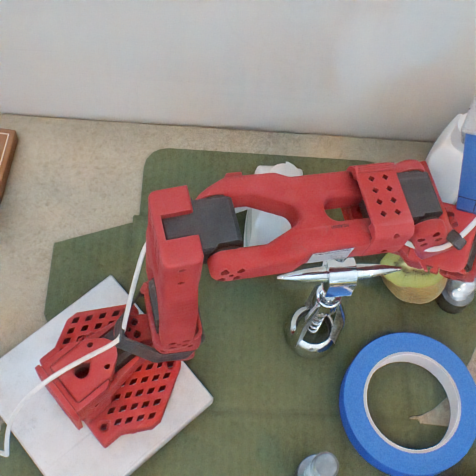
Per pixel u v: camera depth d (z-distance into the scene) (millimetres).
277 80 783
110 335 661
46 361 640
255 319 754
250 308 758
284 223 690
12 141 800
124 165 818
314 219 532
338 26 712
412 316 767
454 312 768
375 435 694
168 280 509
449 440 697
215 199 521
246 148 837
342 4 687
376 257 791
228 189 527
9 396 693
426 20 702
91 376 635
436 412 731
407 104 812
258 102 816
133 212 796
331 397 727
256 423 712
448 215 600
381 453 688
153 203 510
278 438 707
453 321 768
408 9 690
